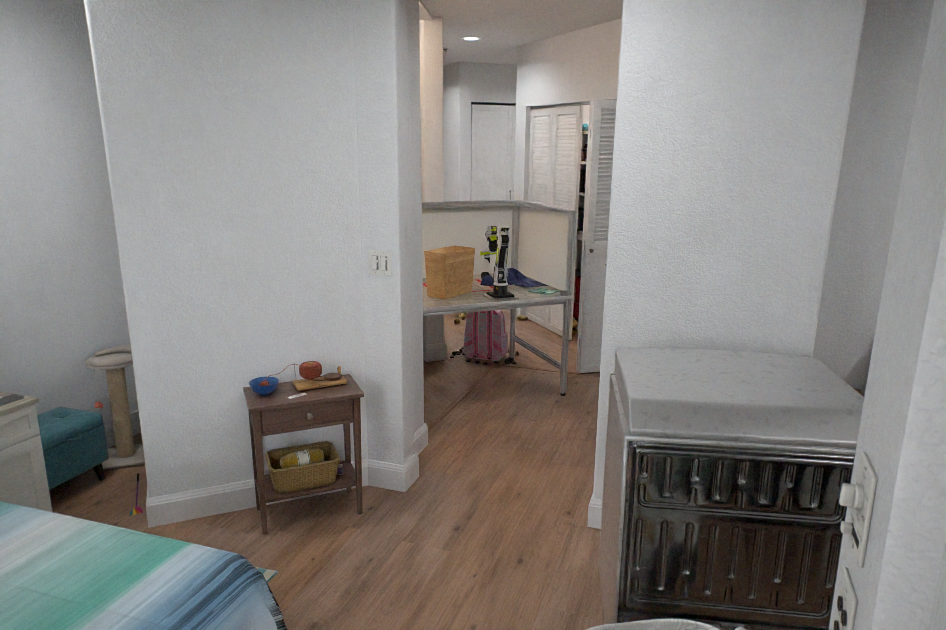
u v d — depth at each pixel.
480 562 2.915
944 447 0.695
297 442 3.359
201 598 1.714
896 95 3.342
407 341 3.372
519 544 3.046
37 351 3.505
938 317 0.669
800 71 2.493
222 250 3.013
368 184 3.158
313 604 2.651
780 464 2.030
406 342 3.361
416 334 3.746
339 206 3.164
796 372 2.356
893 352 0.770
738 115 2.591
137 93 2.752
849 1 2.399
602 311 5.168
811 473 2.025
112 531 2.004
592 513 3.168
